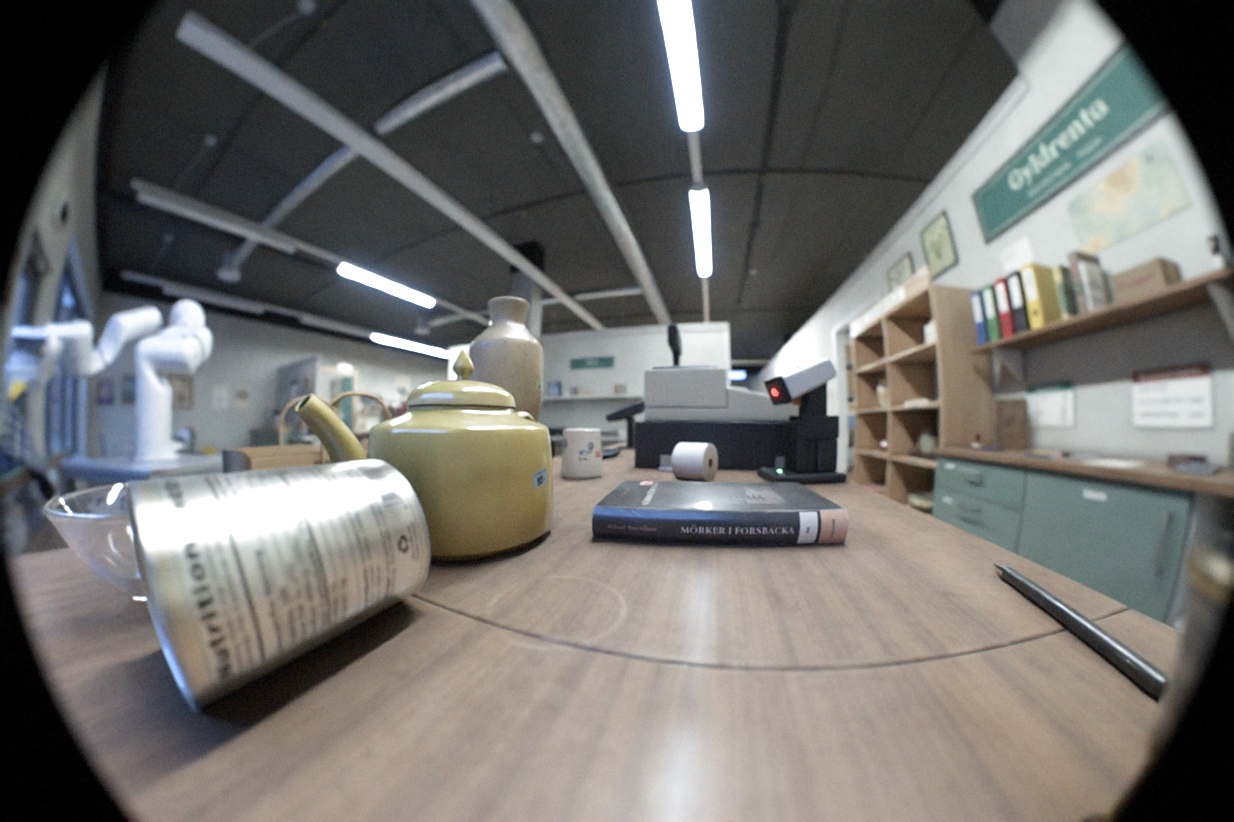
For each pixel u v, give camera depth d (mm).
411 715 75
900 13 760
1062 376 745
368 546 108
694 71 1106
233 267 2267
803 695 88
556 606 161
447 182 2619
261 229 1803
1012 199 819
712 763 66
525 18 899
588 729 81
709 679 104
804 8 950
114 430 1812
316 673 79
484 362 413
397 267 4227
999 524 817
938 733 54
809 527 233
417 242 3399
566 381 4155
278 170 1745
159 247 1764
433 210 3036
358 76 1224
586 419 4084
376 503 120
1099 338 539
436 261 4245
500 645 123
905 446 1823
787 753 65
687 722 84
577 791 58
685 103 1307
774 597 163
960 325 1249
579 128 1670
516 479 228
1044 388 848
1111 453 506
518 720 83
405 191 2615
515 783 59
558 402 4185
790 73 1443
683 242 4060
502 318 442
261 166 1602
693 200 2221
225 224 1460
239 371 3991
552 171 2666
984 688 62
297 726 54
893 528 247
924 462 1460
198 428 3248
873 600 141
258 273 3314
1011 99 573
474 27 1133
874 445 2371
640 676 108
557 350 4190
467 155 2301
